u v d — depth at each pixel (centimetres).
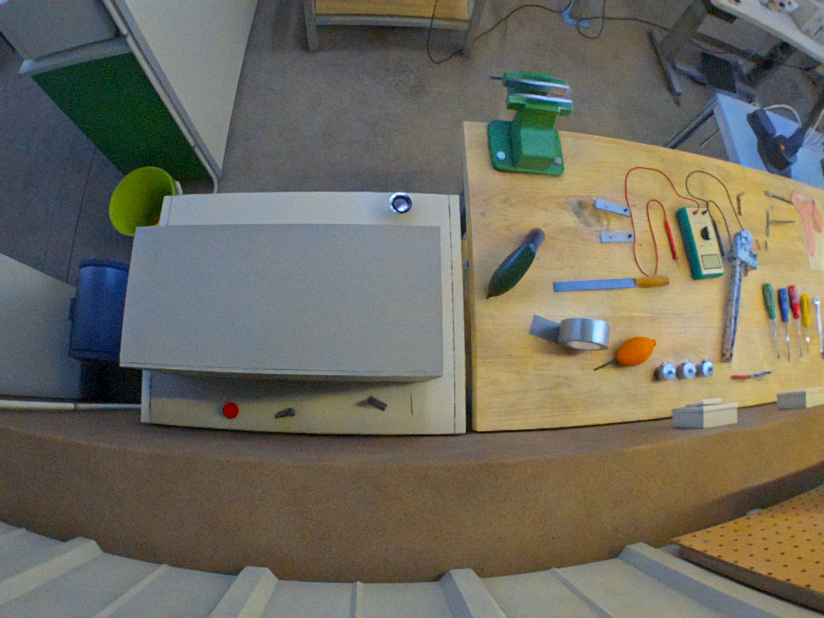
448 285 81.2
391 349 57.2
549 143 85.2
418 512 44.7
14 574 26.6
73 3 78.5
